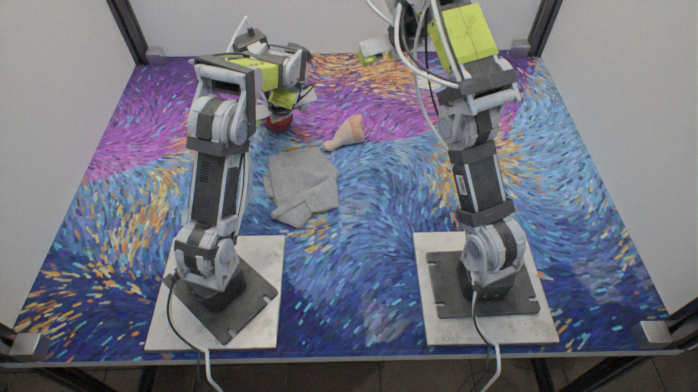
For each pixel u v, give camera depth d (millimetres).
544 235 876
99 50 1063
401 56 616
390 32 731
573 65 1072
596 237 871
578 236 873
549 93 1148
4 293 753
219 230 673
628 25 864
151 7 1153
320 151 993
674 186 751
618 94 899
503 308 755
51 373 814
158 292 809
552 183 959
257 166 1001
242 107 632
